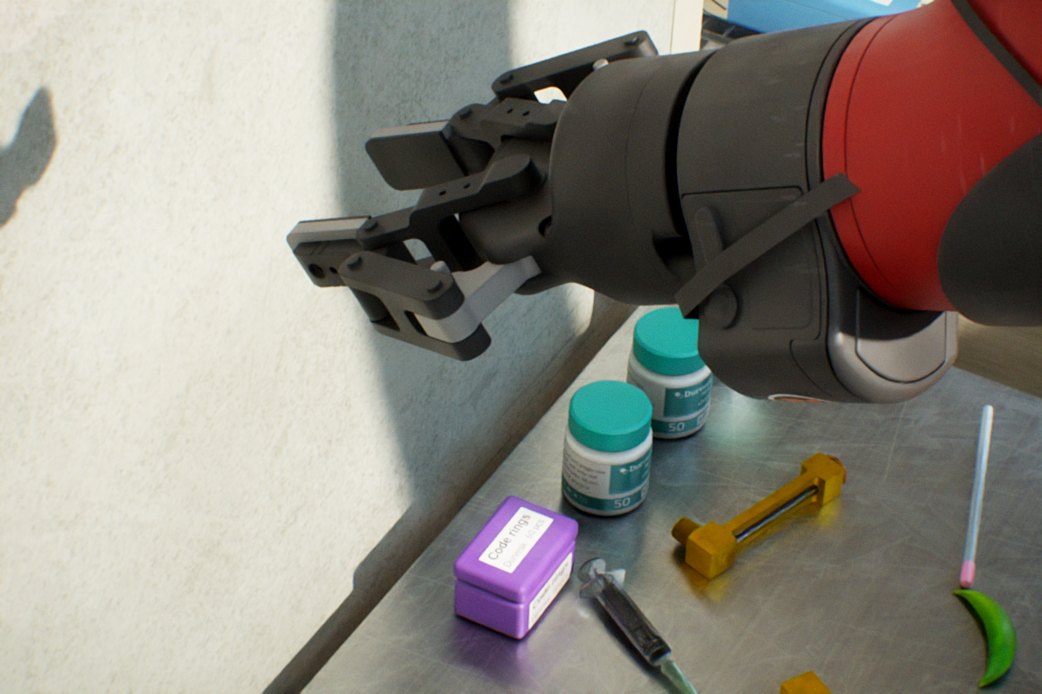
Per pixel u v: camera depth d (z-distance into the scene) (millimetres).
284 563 1335
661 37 1551
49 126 1003
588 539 1438
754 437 1508
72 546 1132
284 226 1208
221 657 1306
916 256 691
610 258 768
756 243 716
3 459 1057
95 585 1163
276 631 1355
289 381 1268
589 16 1442
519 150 829
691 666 1367
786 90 715
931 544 1445
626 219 756
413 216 818
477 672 1358
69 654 1163
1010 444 1513
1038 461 1502
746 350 729
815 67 712
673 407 1487
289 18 1143
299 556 1349
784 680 1362
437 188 821
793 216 707
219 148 1128
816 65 712
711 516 1456
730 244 731
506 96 870
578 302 1581
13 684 1126
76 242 1050
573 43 1435
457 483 1508
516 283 792
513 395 1539
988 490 1481
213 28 1088
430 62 1284
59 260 1043
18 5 955
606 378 1543
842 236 704
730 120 725
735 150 722
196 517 1229
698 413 1498
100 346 1096
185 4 1061
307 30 1161
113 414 1126
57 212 1030
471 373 1470
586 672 1361
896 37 698
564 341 1582
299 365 1272
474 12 1309
